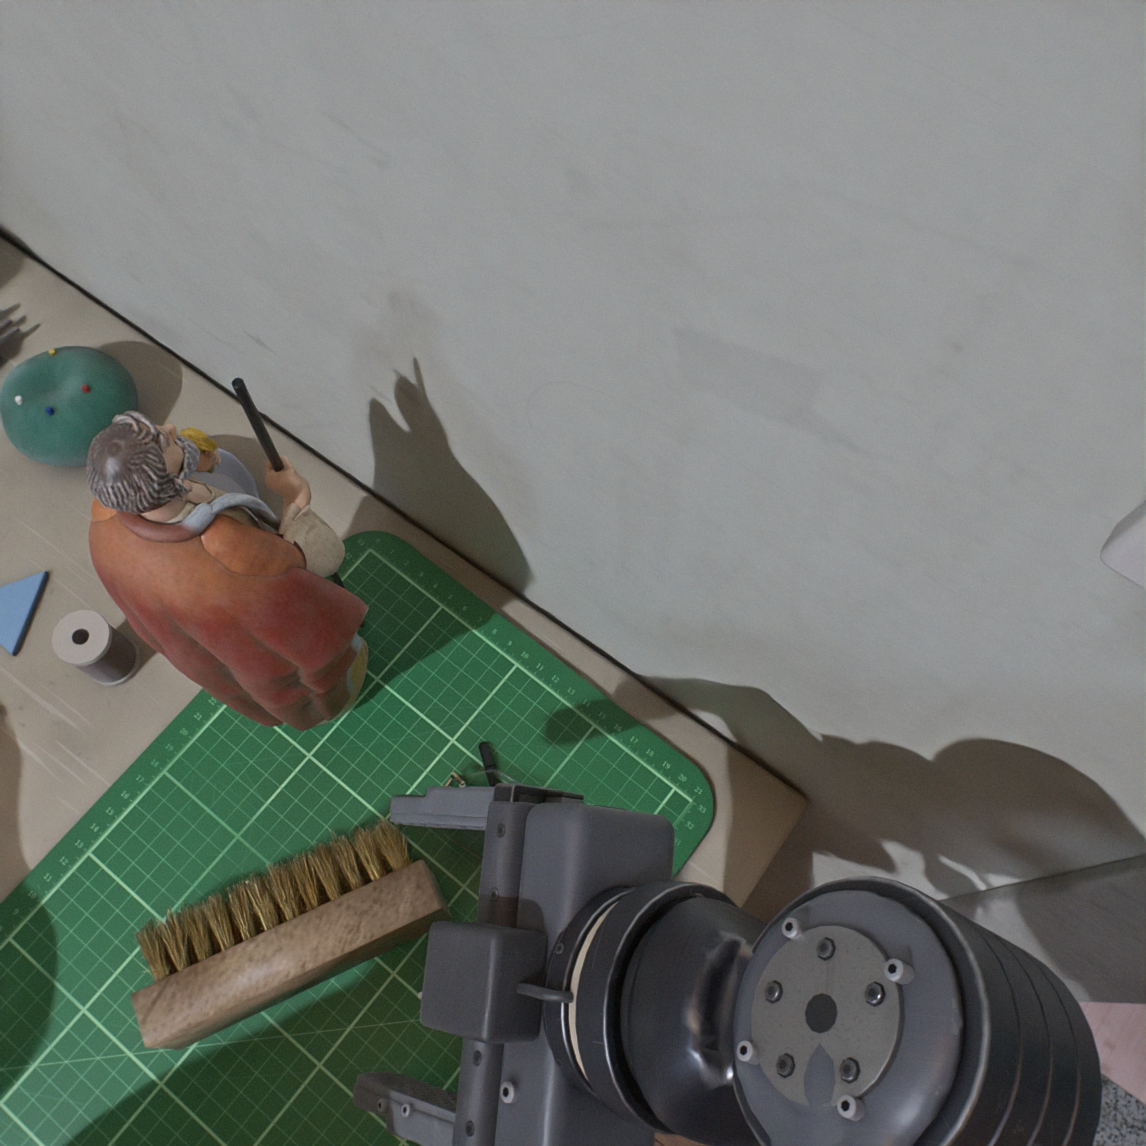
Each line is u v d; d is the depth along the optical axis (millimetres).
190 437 404
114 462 331
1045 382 221
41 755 565
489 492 496
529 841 367
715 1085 282
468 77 259
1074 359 212
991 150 185
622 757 563
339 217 363
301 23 285
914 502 286
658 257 270
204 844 547
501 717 569
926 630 340
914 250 215
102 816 551
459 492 524
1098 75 163
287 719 521
